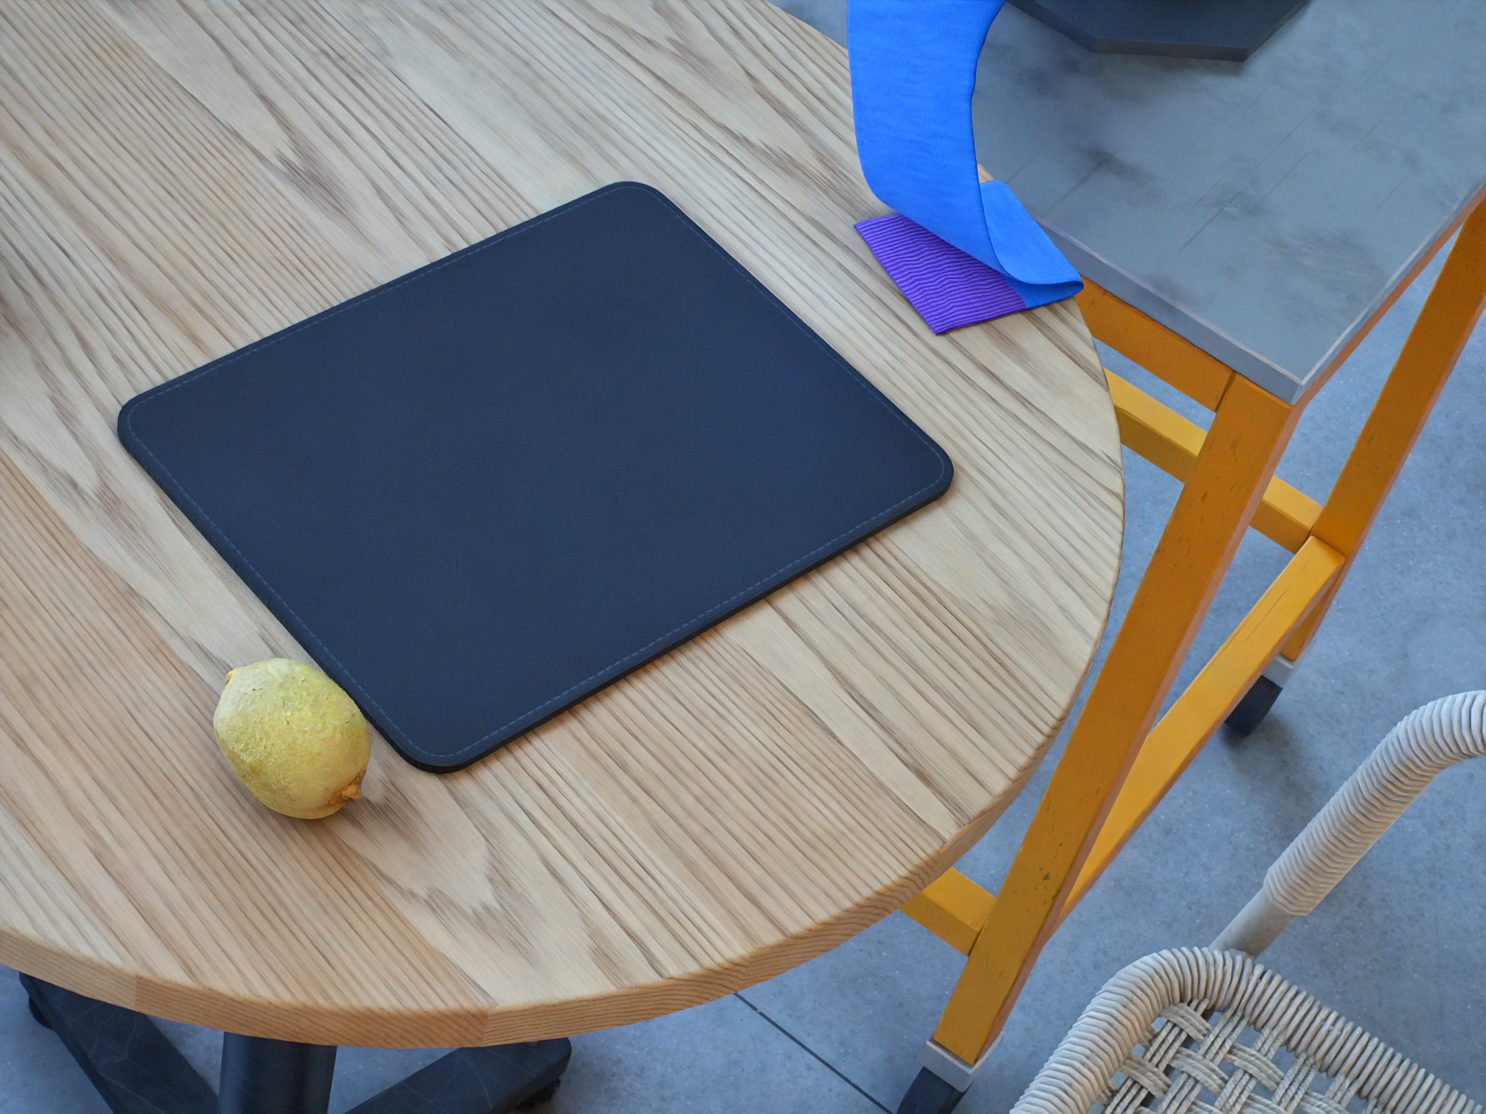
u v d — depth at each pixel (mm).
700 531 1038
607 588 1011
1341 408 2302
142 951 878
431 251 1116
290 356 1057
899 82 1126
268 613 979
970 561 1061
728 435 1074
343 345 1066
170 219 1100
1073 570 1068
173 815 915
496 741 956
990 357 1139
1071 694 1027
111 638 958
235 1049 1419
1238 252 1319
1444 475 2273
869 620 1031
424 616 986
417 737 951
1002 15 1408
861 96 1148
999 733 1007
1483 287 1707
